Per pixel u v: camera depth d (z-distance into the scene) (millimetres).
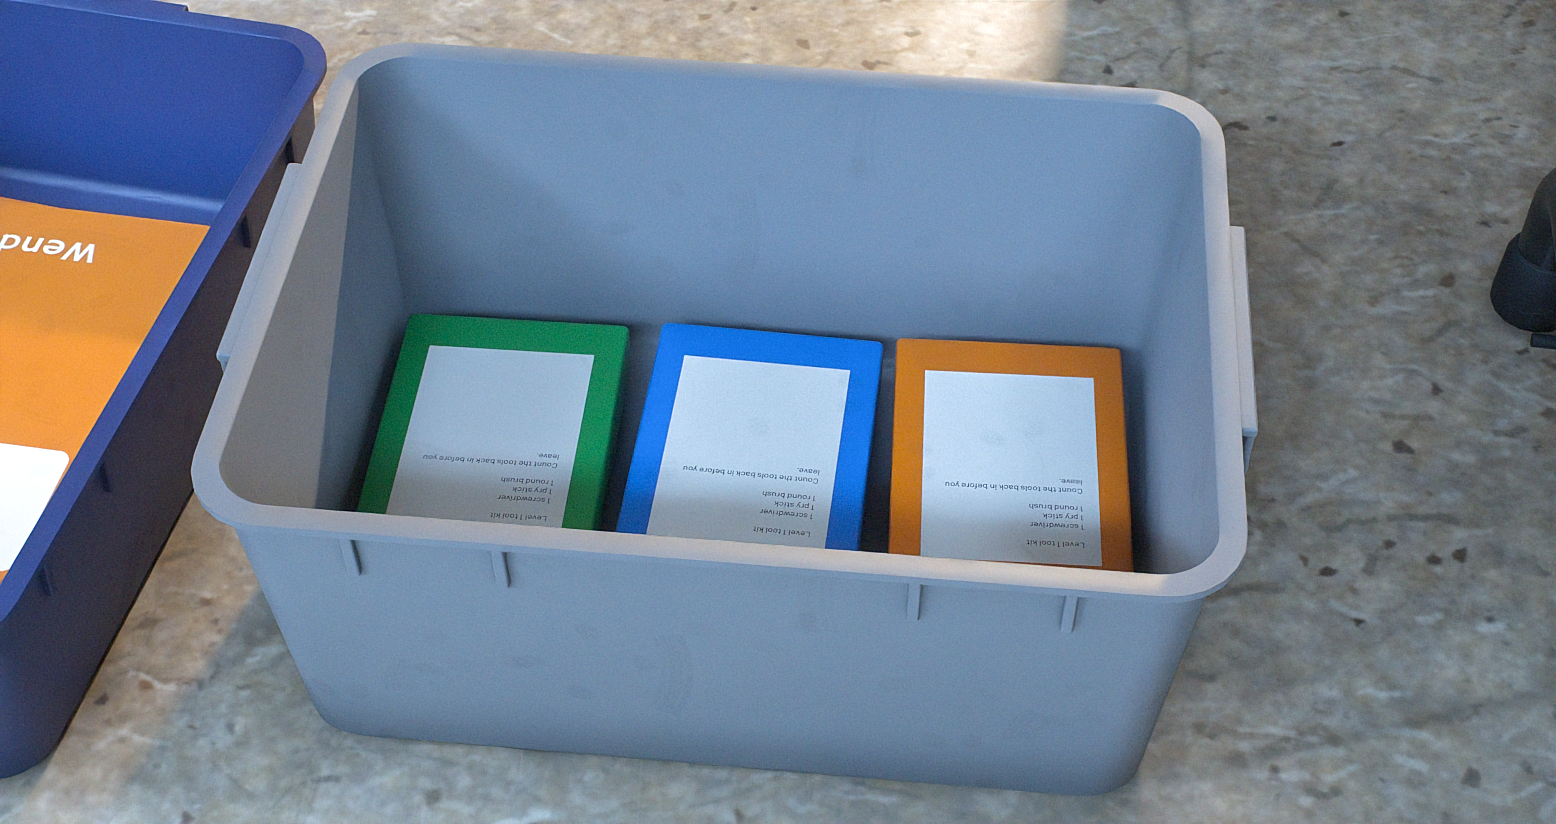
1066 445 1027
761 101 1028
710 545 832
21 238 1138
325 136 992
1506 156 1243
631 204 1078
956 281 1090
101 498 960
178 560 1045
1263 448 1093
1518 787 960
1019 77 1290
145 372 962
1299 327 1151
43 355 1081
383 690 940
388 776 963
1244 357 900
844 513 1000
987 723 912
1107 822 948
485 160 1068
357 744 975
